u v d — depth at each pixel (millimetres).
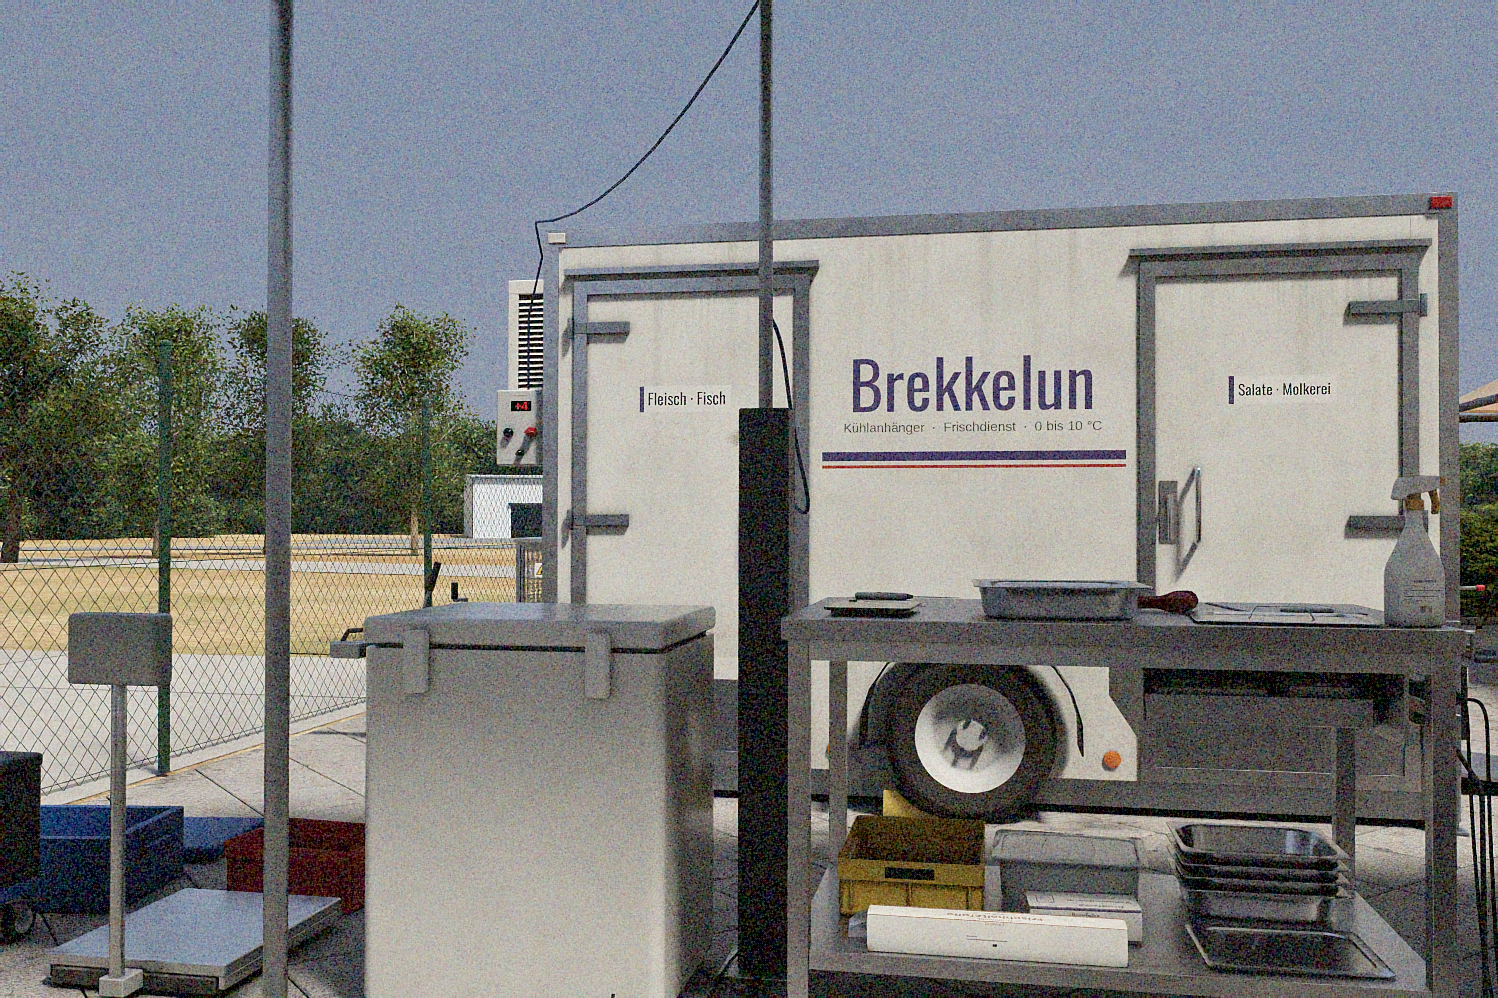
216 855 3951
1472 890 3677
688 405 4918
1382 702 2399
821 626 2428
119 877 2790
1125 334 4619
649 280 4942
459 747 2678
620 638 2616
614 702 2616
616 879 2611
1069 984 2346
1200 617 2400
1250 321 4538
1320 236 4499
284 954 2589
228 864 3527
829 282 4823
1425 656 2244
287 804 2599
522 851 2649
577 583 4980
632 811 2606
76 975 2874
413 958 2691
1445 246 4421
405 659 2673
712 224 4908
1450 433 4410
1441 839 2232
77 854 3432
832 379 4816
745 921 2995
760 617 2998
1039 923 2383
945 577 4727
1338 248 4464
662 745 2613
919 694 4500
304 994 2878
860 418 4794
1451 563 4404
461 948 2671
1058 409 4658
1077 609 2395
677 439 4925
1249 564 4529
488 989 2659
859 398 4795
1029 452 4675
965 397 4721
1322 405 4491
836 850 3066
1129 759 4597
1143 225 4612
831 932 2544
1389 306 4438
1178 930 2561
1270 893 2594
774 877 2984
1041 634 2352
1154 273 4591
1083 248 4650
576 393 4991
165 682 2793
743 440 3012
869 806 4736
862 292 4799
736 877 3795
